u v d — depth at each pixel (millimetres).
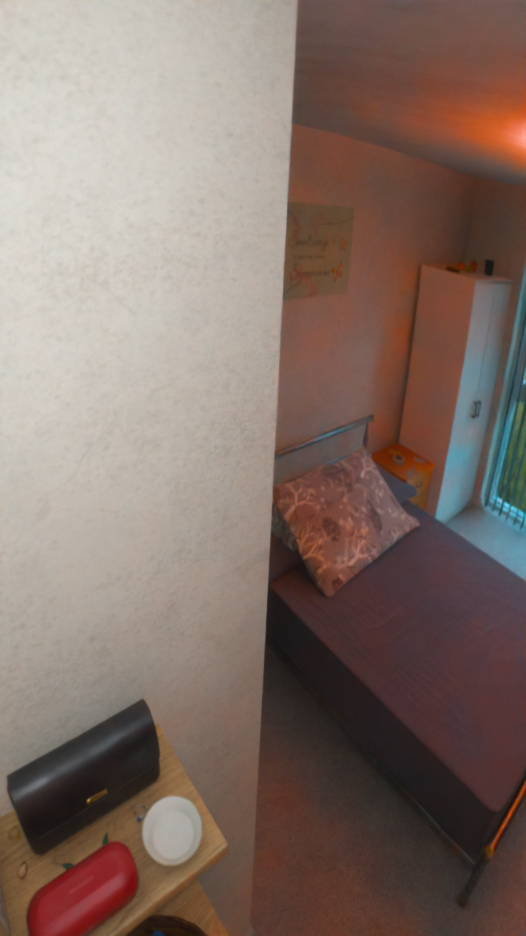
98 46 417
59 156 432
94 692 694
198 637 817
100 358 541
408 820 2037
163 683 794
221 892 1253
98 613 655
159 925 857
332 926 1668
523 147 1830
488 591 2541
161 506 674
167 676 795
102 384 554
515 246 3530
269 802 2100
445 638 2250
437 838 1961
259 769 2236
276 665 2780
